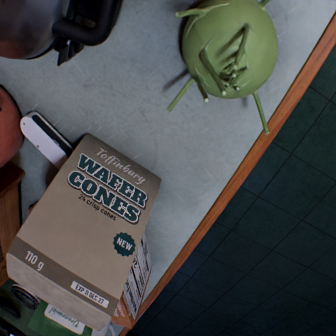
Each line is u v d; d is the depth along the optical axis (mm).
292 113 1301
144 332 3106
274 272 1962
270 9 293
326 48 298
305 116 1291
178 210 497
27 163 530
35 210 330
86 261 325
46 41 278
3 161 441
